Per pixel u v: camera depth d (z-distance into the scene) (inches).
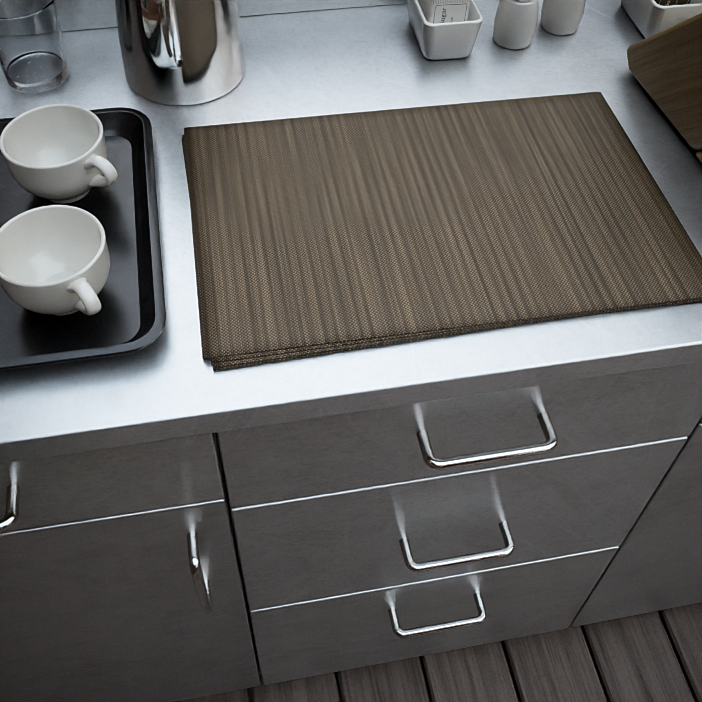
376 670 56.44
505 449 31.27
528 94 36.77
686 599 54.41
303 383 27.05
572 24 39.15
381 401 27.54
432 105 36.10
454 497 36.53
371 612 45.38
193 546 34.12
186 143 33.71
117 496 31.24
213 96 35.73
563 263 30.20
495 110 35.54
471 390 28.05
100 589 37.03
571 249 30.64
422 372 27.44
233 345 27.56
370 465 32.98
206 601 36.19
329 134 34.27
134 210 31.47
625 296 29.31
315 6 40.22
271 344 27.62
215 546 35.88
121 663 44.38
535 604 49.44
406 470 33.84
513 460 34.91
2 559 33.32
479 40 39.23
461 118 35.15
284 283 29.26
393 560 40.54
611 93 36.99
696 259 30.50
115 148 33.61
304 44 38.65
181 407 26.37
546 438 31.78
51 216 28.19
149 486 31.11
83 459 28.94
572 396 31.82
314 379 27.16
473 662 56.93
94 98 35.82
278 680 51.41
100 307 26.24
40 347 27.46
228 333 27.85
